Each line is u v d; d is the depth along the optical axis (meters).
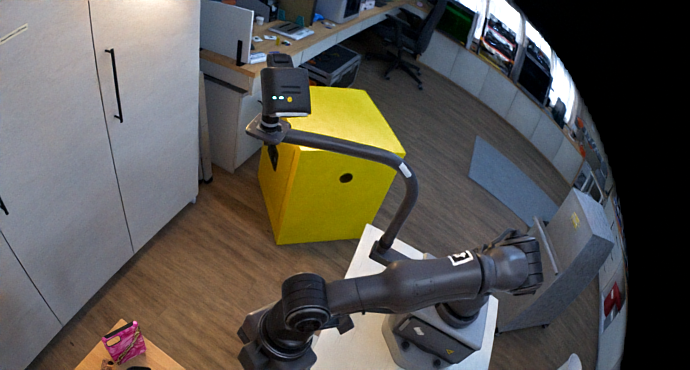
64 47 0.890
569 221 1.175
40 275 1.434
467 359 0.904
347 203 1.901
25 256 1.300
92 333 1.858
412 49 2.753
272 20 2.002
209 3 1.464
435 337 0.793
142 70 1.227
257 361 0.481
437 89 3.232
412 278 0.379
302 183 1.734
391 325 0.895
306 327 0.416
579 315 2.024
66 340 1.832
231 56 1.666
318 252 2.133
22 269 1.322
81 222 1.479
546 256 1.402
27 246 1.282
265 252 2.117
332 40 2.120
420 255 1.054
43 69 0.886
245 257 2.096
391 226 0.759
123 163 1.484
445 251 2.195
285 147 1.746
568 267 1.230
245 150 2.282
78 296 1.752
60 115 1.062
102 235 1.652
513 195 2.546
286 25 1.944
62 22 0.814
